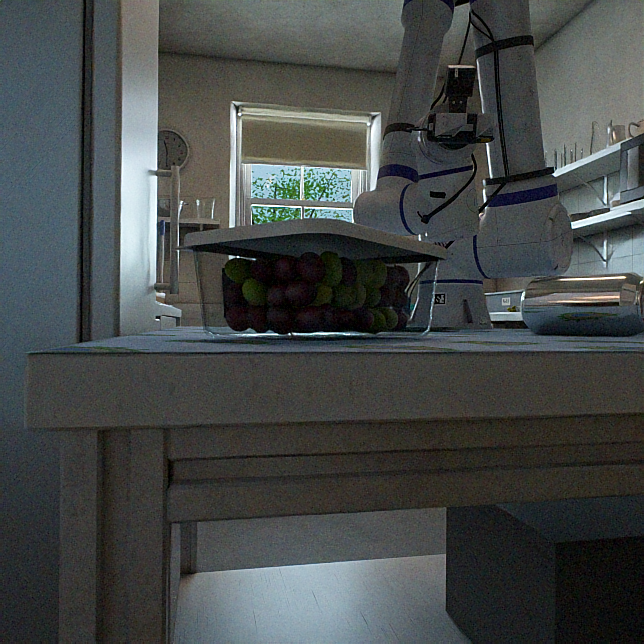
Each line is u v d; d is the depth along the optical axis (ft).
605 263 10.352
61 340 3.115
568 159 11.497
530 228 4.037
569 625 2.736
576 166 9.636
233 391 0.717
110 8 3.163
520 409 0.795
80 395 0.681
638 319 1.841
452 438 0.810
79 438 0.712
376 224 3.713
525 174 3.969
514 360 0.793
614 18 10.181
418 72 3.859
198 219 12.153
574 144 11.307
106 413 0.687
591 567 2.760
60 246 3.115
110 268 3.161
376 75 13.880
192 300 13.091
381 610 3.953
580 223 9.518
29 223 3.087
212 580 4.392
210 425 0.714
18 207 3.078
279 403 0.728
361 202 3.772
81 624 0.712
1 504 3.060
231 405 0.716
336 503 0.776
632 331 1.881
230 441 0.749
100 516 0.721
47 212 3.104
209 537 7.289
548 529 2.896
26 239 3.084
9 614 3.066
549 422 0.840
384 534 7.443
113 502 0.747
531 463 0.866
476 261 4.348
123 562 0.750
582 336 1.885
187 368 0.706
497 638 3.251
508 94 3.917
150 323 4.676
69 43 3.125
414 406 0.764
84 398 0.682
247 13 11.304
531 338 1.554
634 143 7.855
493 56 3.896
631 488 0.867
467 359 0.779
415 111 3.799
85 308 3.175
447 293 4.481
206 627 3.713
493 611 3.299
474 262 4.363
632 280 1.865
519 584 3.031
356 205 3.793
